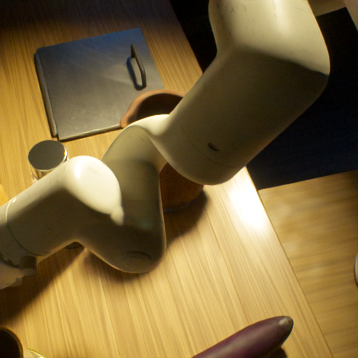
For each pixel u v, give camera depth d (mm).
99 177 574
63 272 846
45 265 853
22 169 952
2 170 952
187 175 515
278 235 938
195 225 889
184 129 495
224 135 473
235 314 807
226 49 456
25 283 837
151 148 631
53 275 843
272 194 983
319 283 890
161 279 838
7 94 1048
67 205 552
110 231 576
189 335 791
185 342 785
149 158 648
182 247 868
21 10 1179
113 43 1108
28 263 599
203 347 781
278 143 2138
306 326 796
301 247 925
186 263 852
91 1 1193
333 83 2307
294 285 830
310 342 783
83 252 864
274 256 857
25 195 589
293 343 783
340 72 2341
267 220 892
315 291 882
